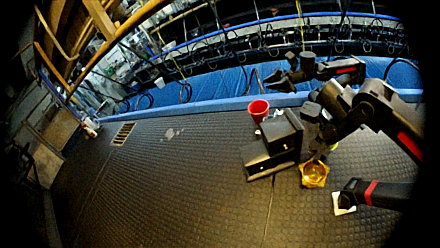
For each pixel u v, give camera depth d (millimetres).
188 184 655
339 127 226
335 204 337
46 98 2426
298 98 697
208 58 3653
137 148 1024
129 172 873
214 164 681
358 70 408
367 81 151
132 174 848
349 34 1883
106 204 738
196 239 456
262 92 959
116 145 1206
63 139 1760
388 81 1193
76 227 656
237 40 2780
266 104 698
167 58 3688
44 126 2380
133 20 480
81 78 956
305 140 567
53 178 1460
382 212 213
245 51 2968
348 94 195
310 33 2117
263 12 3177
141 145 1029
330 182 403
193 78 3645
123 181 834
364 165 360
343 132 223
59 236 610
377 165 324
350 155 419
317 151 287
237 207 499
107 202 748
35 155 1209
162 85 4067
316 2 2515
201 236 460
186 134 909
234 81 2776
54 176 1487
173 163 784
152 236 510
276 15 2298
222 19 3900
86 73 881
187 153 796
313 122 287
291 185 472
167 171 759
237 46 3166
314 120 282
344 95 196
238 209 492
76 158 1535
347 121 202
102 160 1140
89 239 557
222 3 3414
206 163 702
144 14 454
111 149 1199
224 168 645
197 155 759
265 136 429
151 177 770
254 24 2427
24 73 1380
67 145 2446
